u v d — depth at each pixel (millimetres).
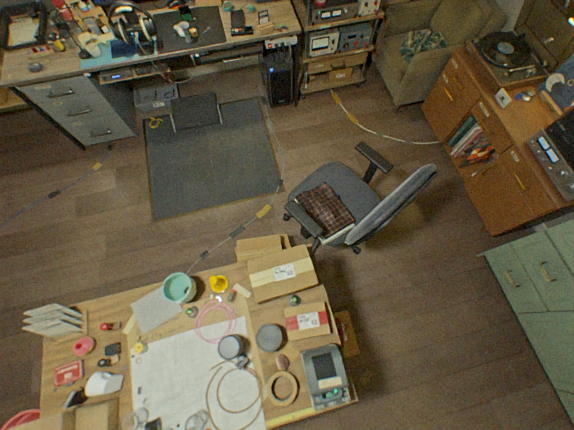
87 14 1780
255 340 1067
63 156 2372
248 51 1929
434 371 1787
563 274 1442
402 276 2005
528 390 1748
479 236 2112
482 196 1971
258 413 976
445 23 2125
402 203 1116
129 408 988
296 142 2420
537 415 1701
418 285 1982
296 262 1070
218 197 2232
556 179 1499
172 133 2456
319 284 1143
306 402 994
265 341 990
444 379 1771
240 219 2164
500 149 1741
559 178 1483
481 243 2092
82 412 981
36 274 2013
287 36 1905
